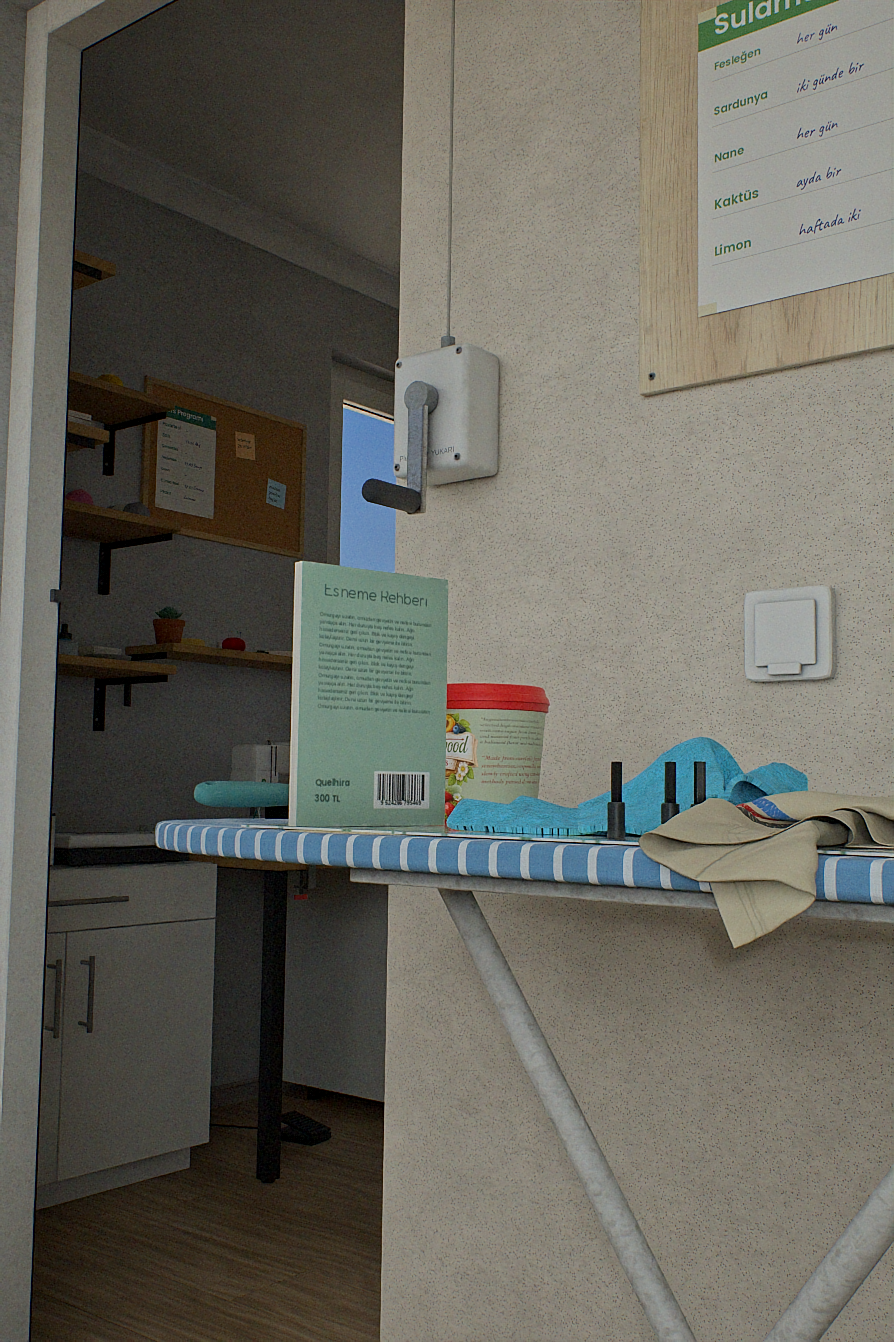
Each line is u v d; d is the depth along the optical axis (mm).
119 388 3260
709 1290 1171
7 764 2074
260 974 3895
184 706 3713
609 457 1303
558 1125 980
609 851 768
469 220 1439
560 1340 1261
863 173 1148
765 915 690
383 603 1022
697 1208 1184
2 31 2168
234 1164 3182
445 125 1471
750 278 1208
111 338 3568
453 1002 1371
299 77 3187
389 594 1026
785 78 1202
